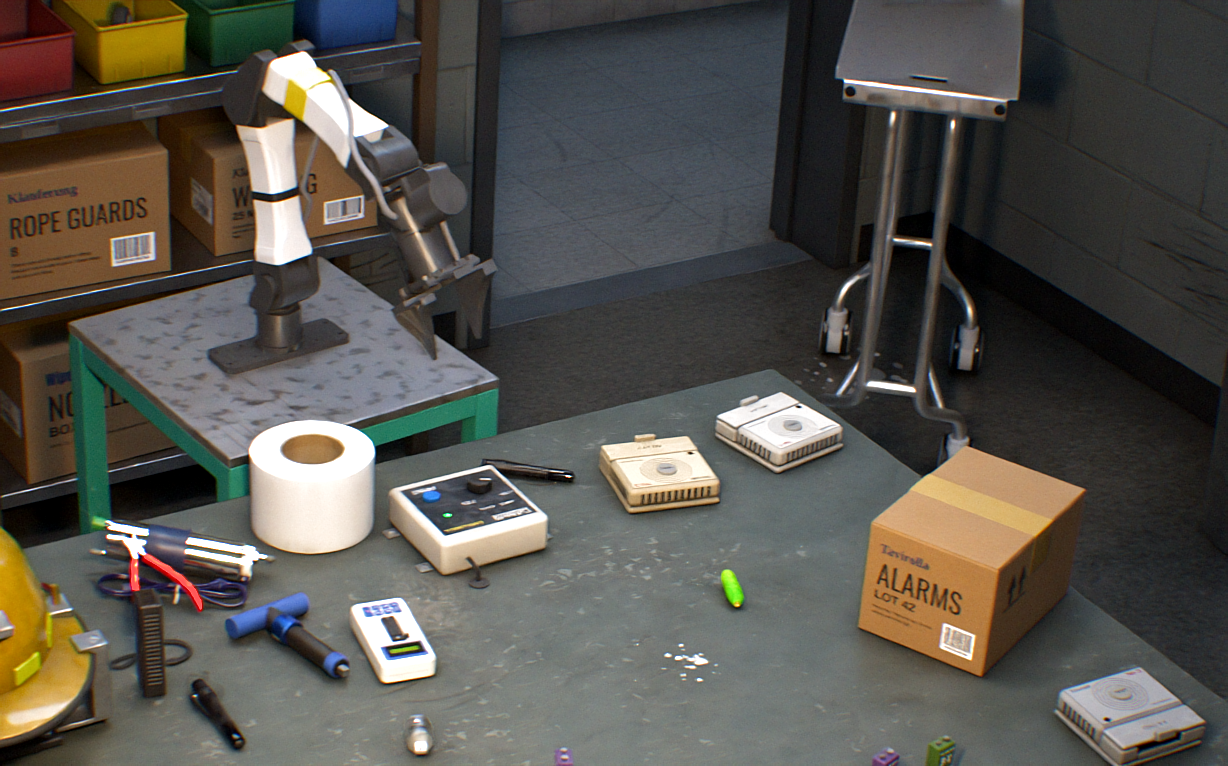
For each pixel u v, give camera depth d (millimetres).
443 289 5246
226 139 4470
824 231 5819
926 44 4590
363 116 3113
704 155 6430
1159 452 5099
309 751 2602
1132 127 5238
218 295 3534
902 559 2801
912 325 5580
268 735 2624
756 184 6273
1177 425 5213
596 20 7311
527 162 6319
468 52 5012
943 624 2801
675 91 6846
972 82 4418
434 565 2941
